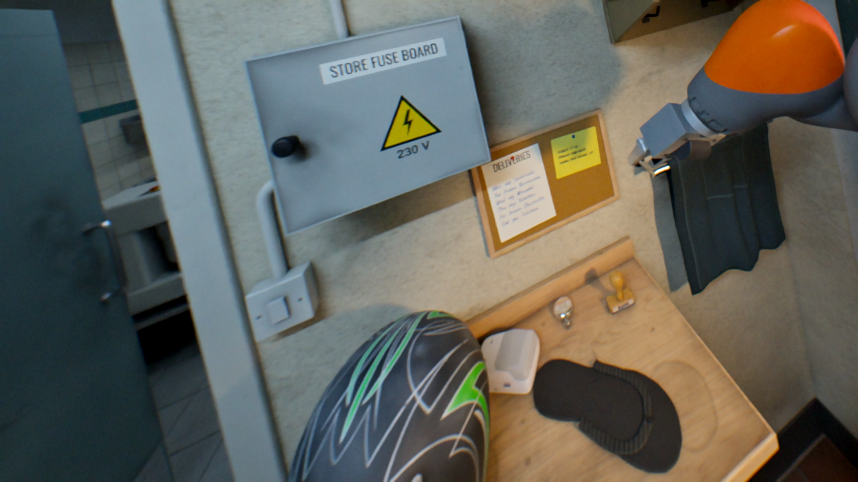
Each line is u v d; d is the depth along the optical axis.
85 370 1.011
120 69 2.238
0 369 0.845
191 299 0.537
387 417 0.384
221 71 0.574
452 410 0.416
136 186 2.158
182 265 0.535
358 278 0.633
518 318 0.720
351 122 0.531
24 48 1.037
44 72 1.074
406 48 0.564
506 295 0.730
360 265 0.635
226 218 0.568
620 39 0.827
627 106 0.860
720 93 0.419
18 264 0.918
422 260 0.674
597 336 0.650
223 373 0.547
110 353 1.083
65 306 0.998
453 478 0.386
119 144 2.129
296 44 0.614
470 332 0.531
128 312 1.162
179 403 1.588
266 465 0.561
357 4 0.652
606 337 0.644
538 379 0.592
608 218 0.827
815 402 1.049
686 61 0.934
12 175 0.946
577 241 0.795
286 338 0.590
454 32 0.593
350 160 0.528
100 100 2.075
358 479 0.348
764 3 0.406
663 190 0.888
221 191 0.568
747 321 0.973
